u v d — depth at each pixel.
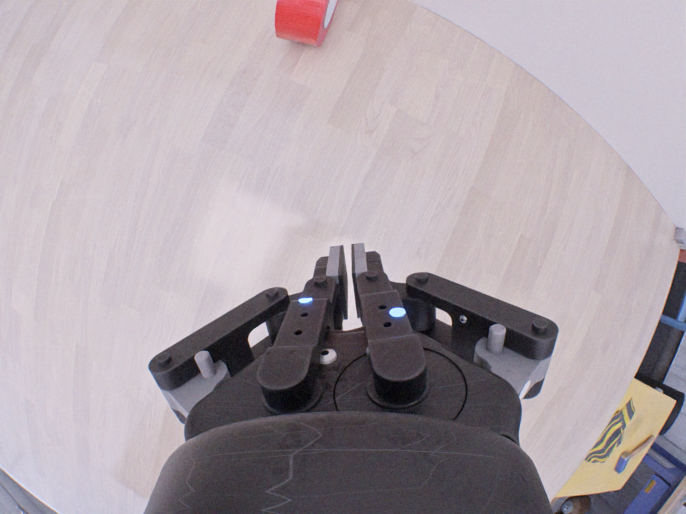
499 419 0.058
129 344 0.393
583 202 0.436
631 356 0.509
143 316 0.390
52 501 0.420
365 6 0.359
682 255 0.914
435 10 0.361
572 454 0.531
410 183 0.402
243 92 0.363
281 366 0.072
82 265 0.369
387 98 0.383
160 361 0.085
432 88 0.386
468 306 0.097
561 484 0.549
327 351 0.086
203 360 0.088
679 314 1.226
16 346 0.367
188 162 0.369
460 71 0.386
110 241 0.370
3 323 0.358
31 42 0.289
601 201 0.440
